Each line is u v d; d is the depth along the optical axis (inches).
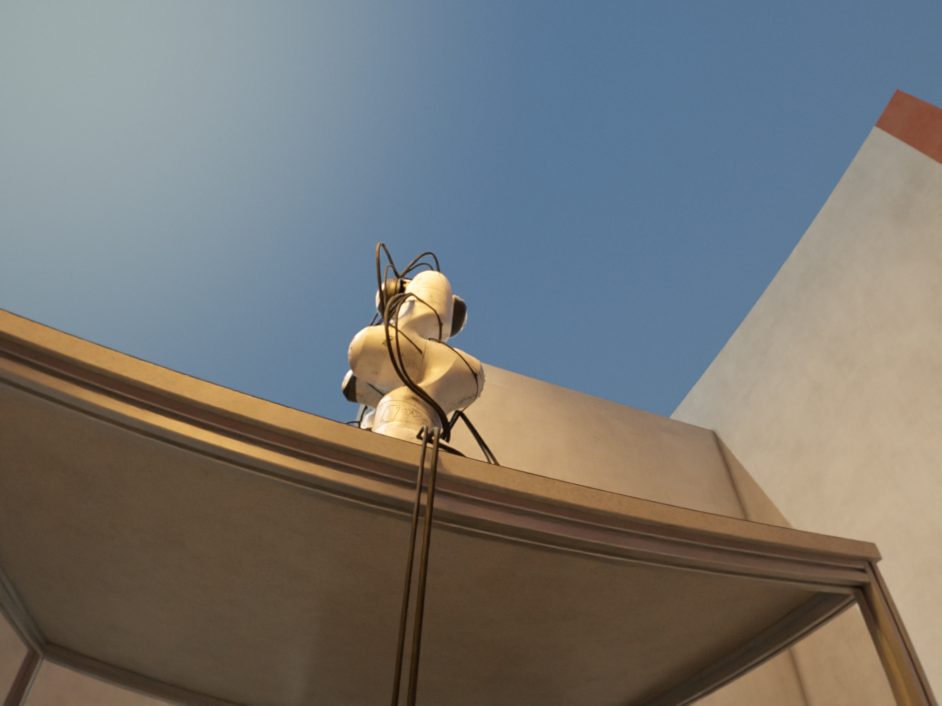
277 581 32.46
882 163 100.60
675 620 35.15
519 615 34.17
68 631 43.08
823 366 104.65
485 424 107.52
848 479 89.56
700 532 28.52
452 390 37.93
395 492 24.08
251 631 37.74
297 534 29.01
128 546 31.32
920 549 70.36
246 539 29.64
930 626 63.44
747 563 27.98
